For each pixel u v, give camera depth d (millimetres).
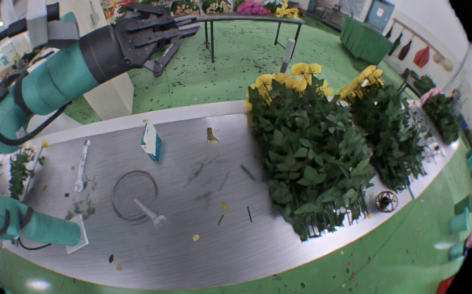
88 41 126
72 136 623
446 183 1197
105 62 148
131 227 431
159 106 1917
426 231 904
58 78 120
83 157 551
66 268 309
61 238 297
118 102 1610
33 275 620
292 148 494
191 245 415
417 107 883
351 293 783
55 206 429
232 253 405
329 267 955
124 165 552
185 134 635
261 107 552
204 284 353
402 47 2816
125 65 171
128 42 168
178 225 447
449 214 884
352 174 340
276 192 451
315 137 484
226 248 414
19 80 100
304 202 450
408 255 827
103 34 133
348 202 382
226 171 551
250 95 601
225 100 1976
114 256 372
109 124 663
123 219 443
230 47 2879
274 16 1991
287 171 490
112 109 1646
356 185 318
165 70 2393
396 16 2454
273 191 489
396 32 2773
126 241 405
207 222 456
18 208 185
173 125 660
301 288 886
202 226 448
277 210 476
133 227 432
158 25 180
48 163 533
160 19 178
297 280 927
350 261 954
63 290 675
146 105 1932
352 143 400
